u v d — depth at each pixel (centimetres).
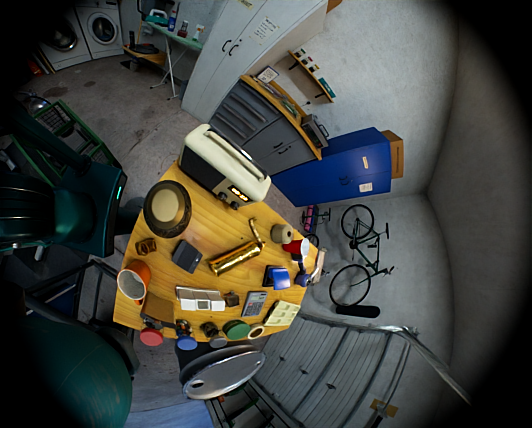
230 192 30.1
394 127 42.6
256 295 39.3
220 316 28.8
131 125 38.3
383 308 53.7
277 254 52.2
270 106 74.4
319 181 143.0
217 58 27.5
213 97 71.8
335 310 106.4
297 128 88.1
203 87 57.6
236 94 68.1
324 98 70.5
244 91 64.3
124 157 42.8
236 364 22.2
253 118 94.0
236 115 90.7
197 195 32.2
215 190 32.0
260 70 50.3
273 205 180.1
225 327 26.9
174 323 11.5
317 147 101.5
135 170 56.0
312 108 90.3
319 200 175.5
